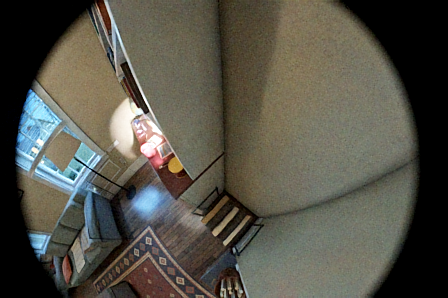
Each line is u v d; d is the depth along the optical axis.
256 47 0.142
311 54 0.079
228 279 0.472
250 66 0.197
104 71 0.406
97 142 0.772
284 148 0.318
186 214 1.210
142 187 1.422
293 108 0.204
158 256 0.880
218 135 0.501
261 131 0.349
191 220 1.169
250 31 0.111
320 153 0.211
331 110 0.124
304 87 0.144
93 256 0.399
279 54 0.125
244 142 0.464
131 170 1.493
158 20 0.056
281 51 0.116
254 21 0.085
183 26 0.091
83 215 0.562
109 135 0.897
